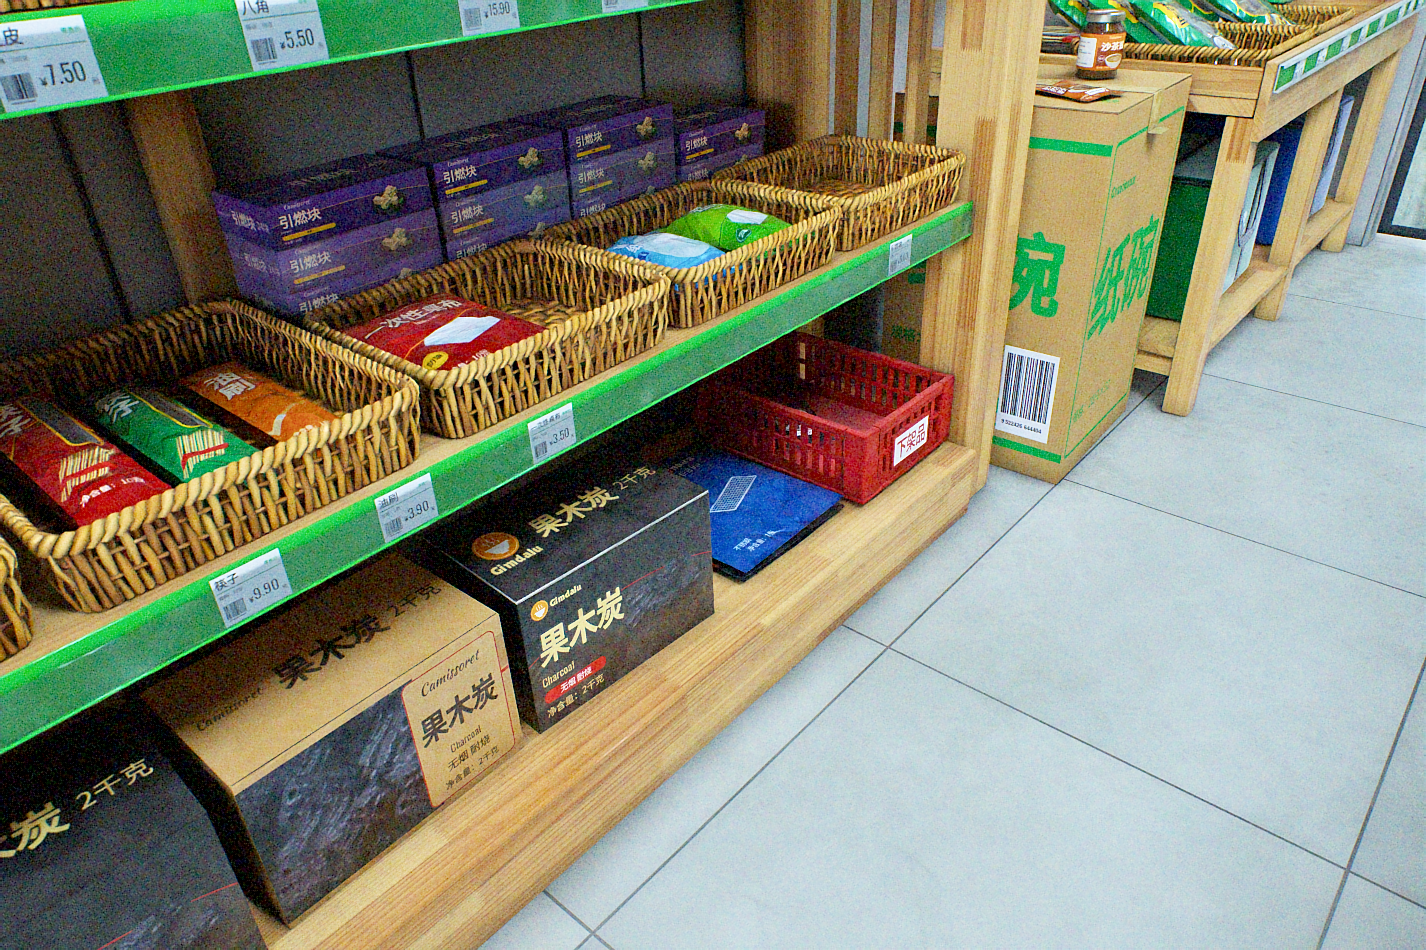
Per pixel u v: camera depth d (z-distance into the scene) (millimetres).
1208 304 1883
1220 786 1209
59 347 969
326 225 1021
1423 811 1165
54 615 718
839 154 1613
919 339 1867
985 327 1599
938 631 1479
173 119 1012
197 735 911
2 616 712
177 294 1107
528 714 1163
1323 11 2111
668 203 1374
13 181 959
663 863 1152
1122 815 1180
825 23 1631
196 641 757
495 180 1161
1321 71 1897
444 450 903
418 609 1057
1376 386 2083
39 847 810
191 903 853
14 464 847
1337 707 1312
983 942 1049
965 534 1691
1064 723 1310
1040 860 1132
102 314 1056
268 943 946
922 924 1070
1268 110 1698
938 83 1737
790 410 1561
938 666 1415
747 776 1258
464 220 1147
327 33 686
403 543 1461
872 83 1564
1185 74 1701
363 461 840
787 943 1058
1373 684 1344
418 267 1117
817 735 1312
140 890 812
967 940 1052
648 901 1110
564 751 1139
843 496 1536
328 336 973
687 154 1392
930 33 1496
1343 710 1306
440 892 988
